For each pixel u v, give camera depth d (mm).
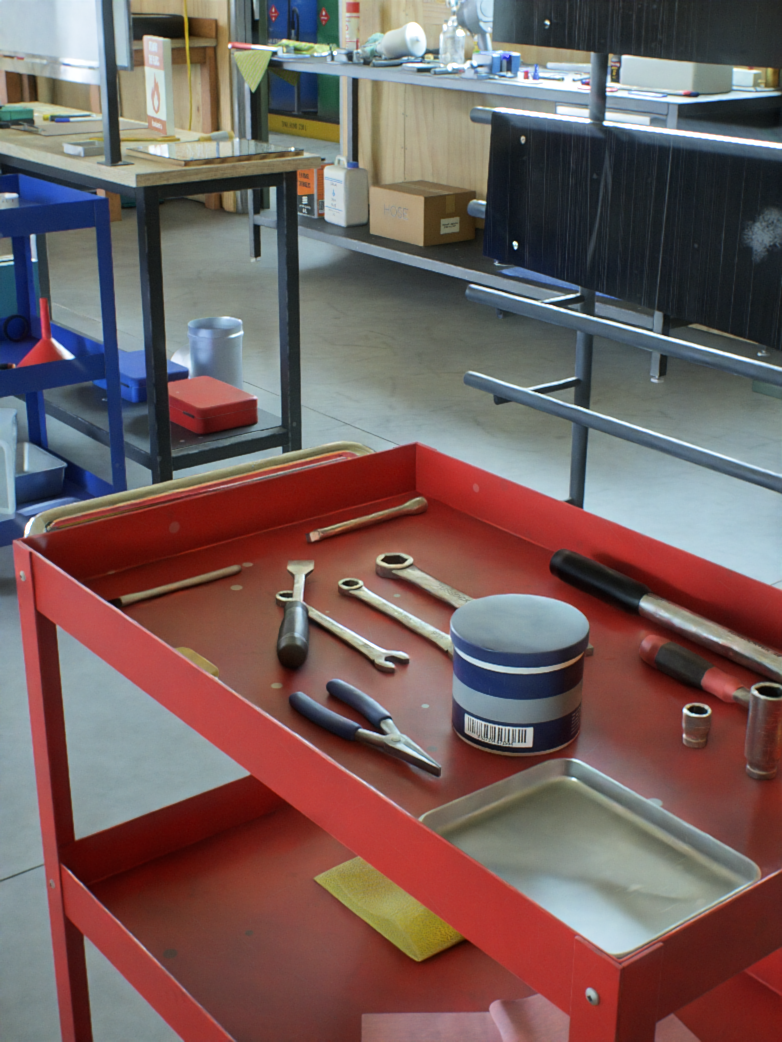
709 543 3627
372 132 6910
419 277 6478
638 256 2946
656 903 936
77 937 1538
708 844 974
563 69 5659
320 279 6428
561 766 1067
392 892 1494
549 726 1105
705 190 2773
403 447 1616
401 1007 1349
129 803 2519
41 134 3852
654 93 4817
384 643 1288
